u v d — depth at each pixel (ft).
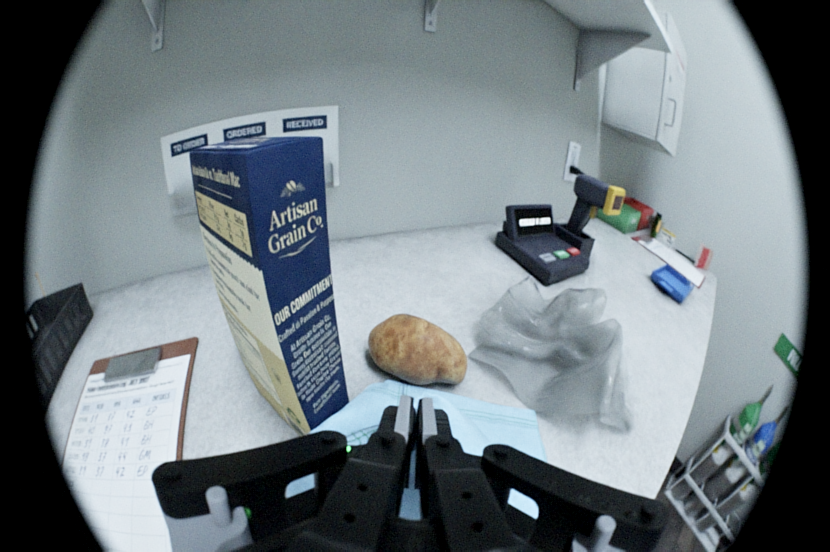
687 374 0.802
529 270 1.499
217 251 0.423
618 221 2.511
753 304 1.342
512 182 2.077
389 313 1.128
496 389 0.840
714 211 1.891
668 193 2.597
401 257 1.531
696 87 1.657
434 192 1.816
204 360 0.772
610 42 1.379
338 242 1.631
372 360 0.912
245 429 0.614
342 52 1.152
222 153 0.294
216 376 0.733
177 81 0.786
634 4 0.812
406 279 1.351
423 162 1.676
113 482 0.260
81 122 0.449
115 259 0.918
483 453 0.221
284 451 0.186
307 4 0.934
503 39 1.446
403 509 0.381
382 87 1.340
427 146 1.634
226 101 0.992
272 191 0.314
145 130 0.786
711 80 1.375
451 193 1.878
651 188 2.869
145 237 1.015
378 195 1.652
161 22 0.549
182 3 0.577
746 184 1.297
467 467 0.199
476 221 2.099
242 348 0.580
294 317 0.418
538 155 2.066
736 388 1.500
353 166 1.496
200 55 0.794
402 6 1.131
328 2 0.973
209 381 0.708
